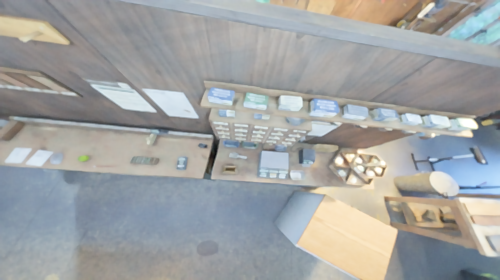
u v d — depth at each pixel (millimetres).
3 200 1631
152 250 1615
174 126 1228
